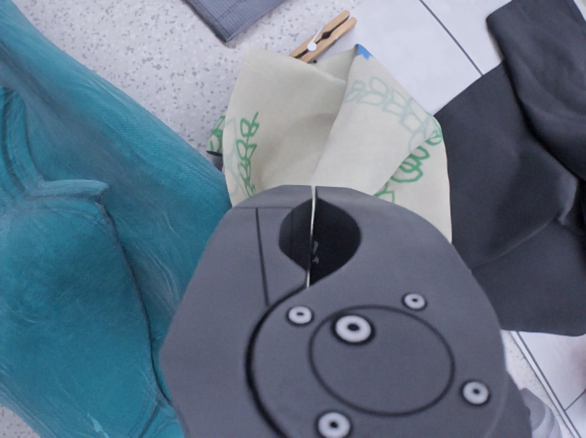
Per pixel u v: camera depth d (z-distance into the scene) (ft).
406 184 0.769
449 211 0.770
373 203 0.388
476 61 0.789
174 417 0.725
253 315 0.211
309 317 0.210
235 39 0.771
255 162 0.761
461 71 0.790
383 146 0.606
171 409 0.732
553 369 0.880
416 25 0.775
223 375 0.170
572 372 0.886
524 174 0.775
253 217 0.326
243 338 0.194
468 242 0.800
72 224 0.608
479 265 0.831
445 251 0.281
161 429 0.687
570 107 0.765
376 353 0.187
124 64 0.764
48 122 0.709
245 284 0.236
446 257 0.273
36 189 0.705
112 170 0.689
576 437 0.914
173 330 0.195
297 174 0.709
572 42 0.776
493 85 0.789
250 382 0.210
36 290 0.596
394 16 0.771
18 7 0.730
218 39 0.770
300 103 0.751
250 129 0.703
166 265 0.660
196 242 0.644
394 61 0.782
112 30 0.754
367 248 0.282
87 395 0.660
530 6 0.774
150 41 0.762
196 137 0.789
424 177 0.765
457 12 0.775
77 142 0.698
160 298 0.757
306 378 0.171
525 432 0.177
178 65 0.771
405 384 0.168
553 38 0.773
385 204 0.387
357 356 0.185
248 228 0.304
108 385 0.682
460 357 0.183
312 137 0.774
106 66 0.762
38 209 0.617
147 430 0.667
